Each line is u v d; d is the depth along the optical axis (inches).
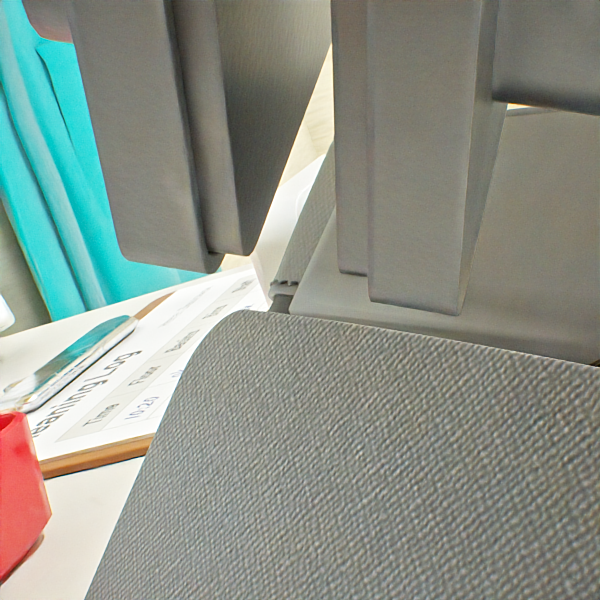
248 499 6.92
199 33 2.46
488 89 2.66
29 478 12.51
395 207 2.61
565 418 5.10
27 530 12.34
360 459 6.18
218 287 22.16
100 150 2.70
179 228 2.83
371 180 2.57
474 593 5.12
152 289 33.22
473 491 5.38
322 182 8.27
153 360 18.34
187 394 8.10
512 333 5.86
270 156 3.04
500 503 5.21
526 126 6.53
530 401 5.32
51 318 31.68
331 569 6.00
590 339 5.40
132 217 2.84
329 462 6.40
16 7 30.72
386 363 6.35
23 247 29.41
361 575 5.79
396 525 5.73
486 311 6.10
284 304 8.02
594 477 4.83
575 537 4.79
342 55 2.41
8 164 29.33
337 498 6.21
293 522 6.45
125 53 2.47
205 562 7.02
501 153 6.61
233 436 7.36
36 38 31.18
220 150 2.68
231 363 7.77
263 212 3.06
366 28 2.35
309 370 6.95
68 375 18.58
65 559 12.11
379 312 6.89
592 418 4.97
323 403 6.68
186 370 8.26
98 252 31.76
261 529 6.67
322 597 5.97
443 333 6.31
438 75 2.33
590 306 5.50
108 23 2.43
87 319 24.67
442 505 5.52
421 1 2.21
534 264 5.96
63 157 31.17
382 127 2.46
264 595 6.39
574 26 2.56
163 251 2.91
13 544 12.08
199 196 2.81
